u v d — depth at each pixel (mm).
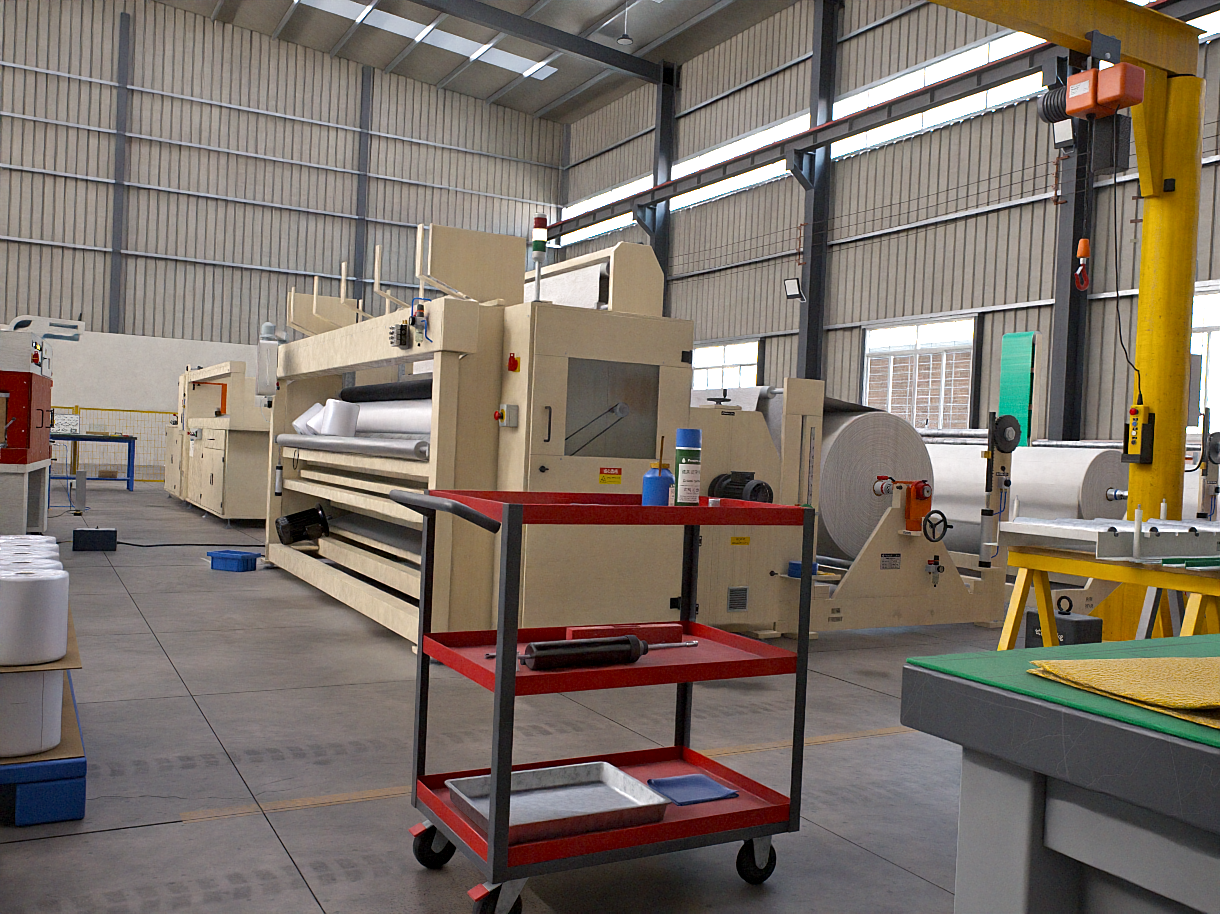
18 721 2537
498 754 1993
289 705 3740
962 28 18404
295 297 7279
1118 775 493
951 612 6140
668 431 4756
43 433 7644
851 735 3677
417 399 6046
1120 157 5410
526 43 26162
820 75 21003
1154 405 5663
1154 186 5616
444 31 26011
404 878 2315
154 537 9205
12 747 2532
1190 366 5744
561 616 4529
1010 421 6248
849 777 3193
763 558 5136
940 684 590
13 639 2528
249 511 10376
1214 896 487
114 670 4152
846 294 20844
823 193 21153
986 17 5051
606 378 4928
